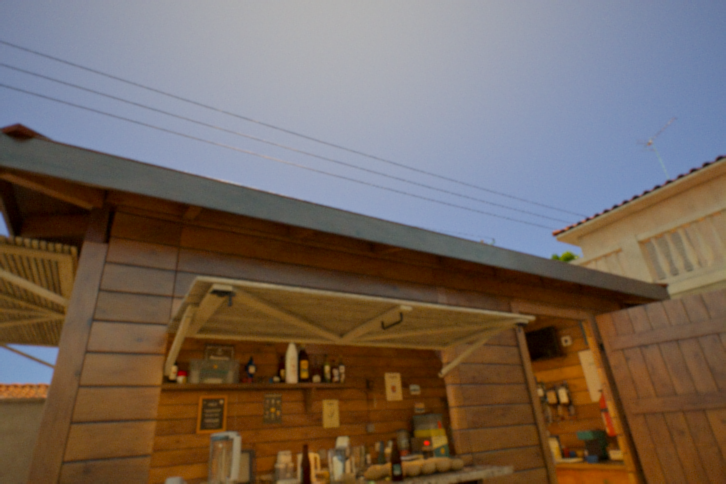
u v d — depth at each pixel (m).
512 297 3.123
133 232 1.851
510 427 2.581
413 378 5.336
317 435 4.392
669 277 6.426
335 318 1.751
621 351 3.267
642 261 6.719
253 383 4.070
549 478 2.569
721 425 2.756
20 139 1.474
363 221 2.193
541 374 4.492
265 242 2.186
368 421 4.765
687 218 6.294
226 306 1.495
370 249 2.556
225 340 4.279
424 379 5.423
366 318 1.792
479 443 2.404
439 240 2.456
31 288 1.668
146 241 1.873
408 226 2.362
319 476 3.998
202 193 1.765
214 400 3.994
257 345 4.434
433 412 5.291
